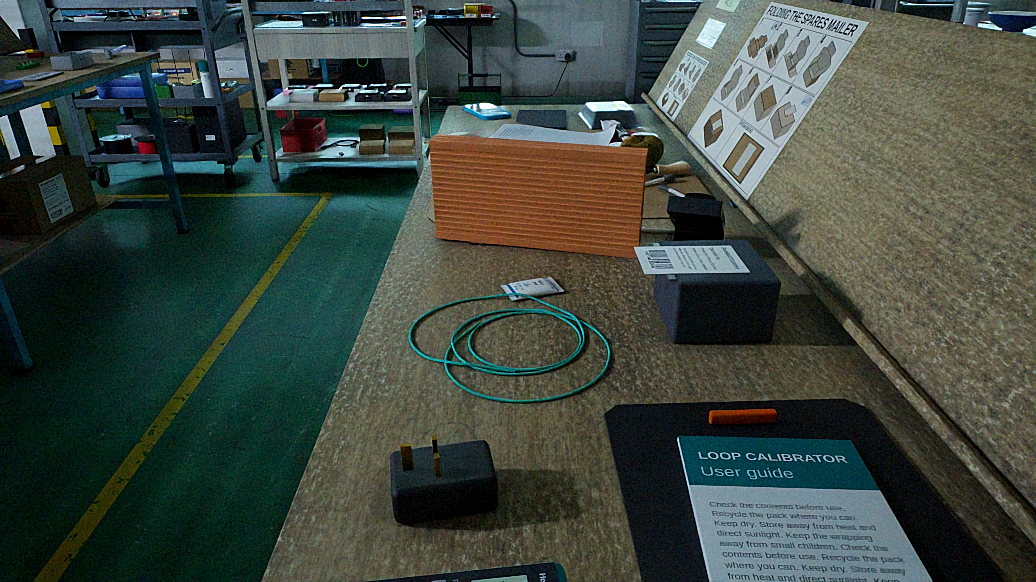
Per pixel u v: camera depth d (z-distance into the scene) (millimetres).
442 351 759
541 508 546
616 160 920
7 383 2157
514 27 5976
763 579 472
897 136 833
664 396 680
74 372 2211
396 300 869
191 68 5410
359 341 779
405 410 662
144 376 2188
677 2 5489
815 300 862
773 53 1264
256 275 2859
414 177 4067
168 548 1559
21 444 1890
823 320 816
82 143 3790
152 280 2822
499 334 791
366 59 5508
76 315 2556
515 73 6165
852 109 947
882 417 648
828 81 1038
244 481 1754
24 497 1707
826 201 911
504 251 1007
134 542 1575
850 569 479
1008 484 526
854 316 768
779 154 1083
